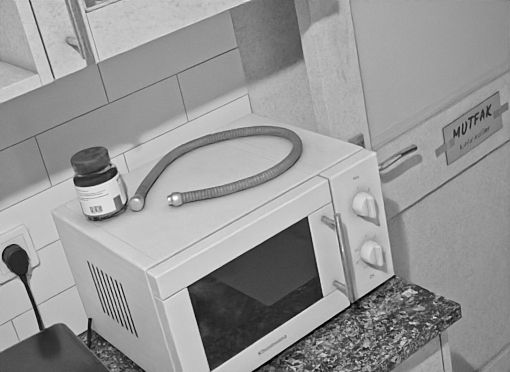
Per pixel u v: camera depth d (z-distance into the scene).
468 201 2.137
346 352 1.461
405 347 1.451
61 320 1.633
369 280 1.567
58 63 1.185
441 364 1.596
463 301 2.223
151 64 1.617
